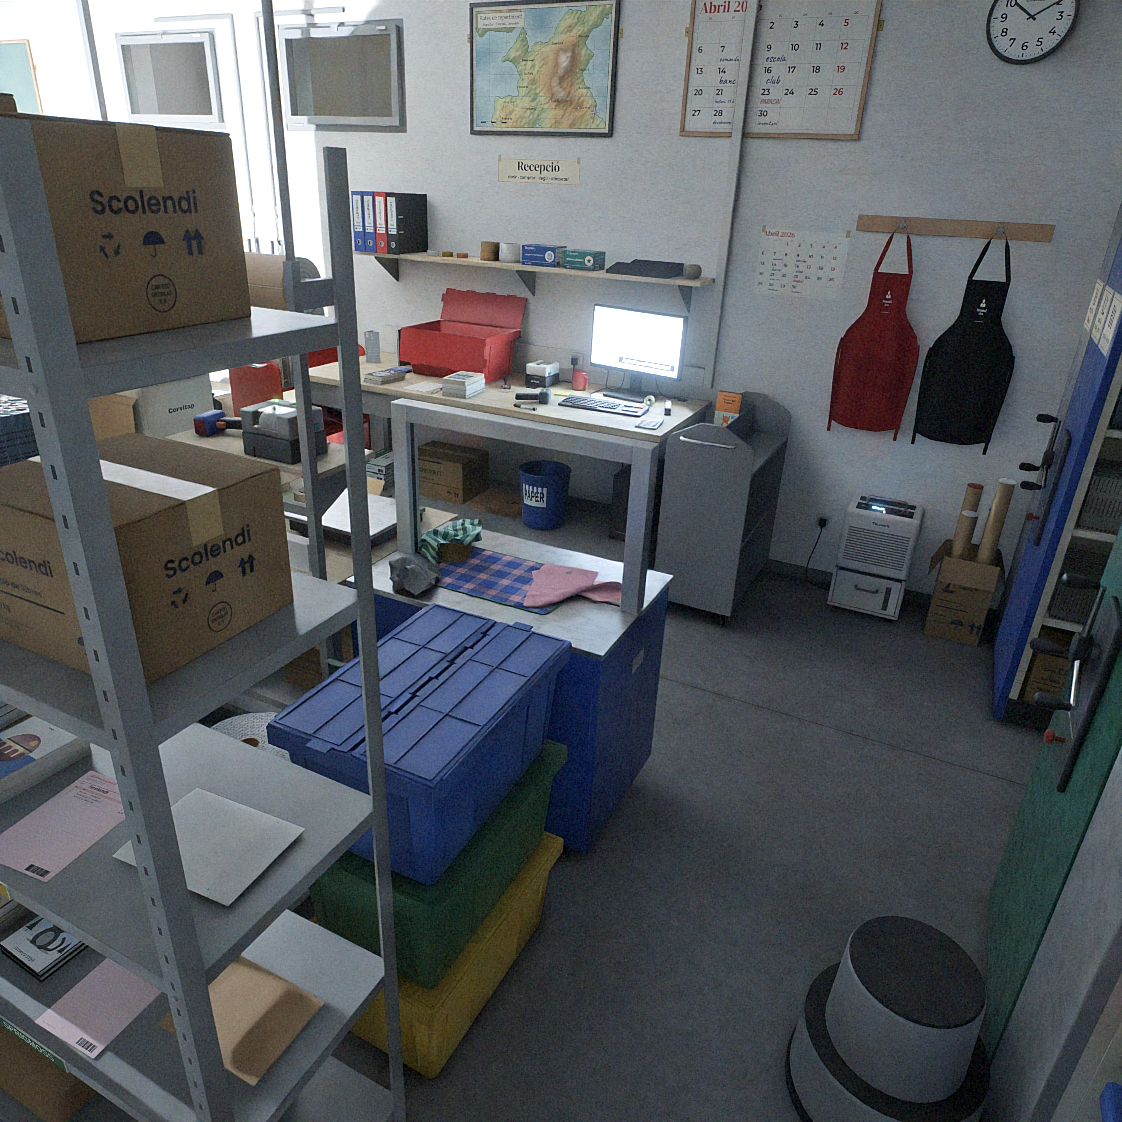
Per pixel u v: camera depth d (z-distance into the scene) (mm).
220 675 1005
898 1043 1656
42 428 740
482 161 4455
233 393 4792
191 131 904
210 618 1042
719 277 4065
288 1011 1437
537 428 2266
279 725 1613
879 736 3189
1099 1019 1390
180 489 997
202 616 1029
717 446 3499
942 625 3913
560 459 4910
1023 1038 1693
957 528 3877
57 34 5489
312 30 4599
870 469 4113
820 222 3812
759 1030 2047
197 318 962
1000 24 3244
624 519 4254
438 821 1572
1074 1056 1433
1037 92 3288
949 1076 1676
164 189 887
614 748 2440
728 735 3154
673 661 3632
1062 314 3517
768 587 4357
